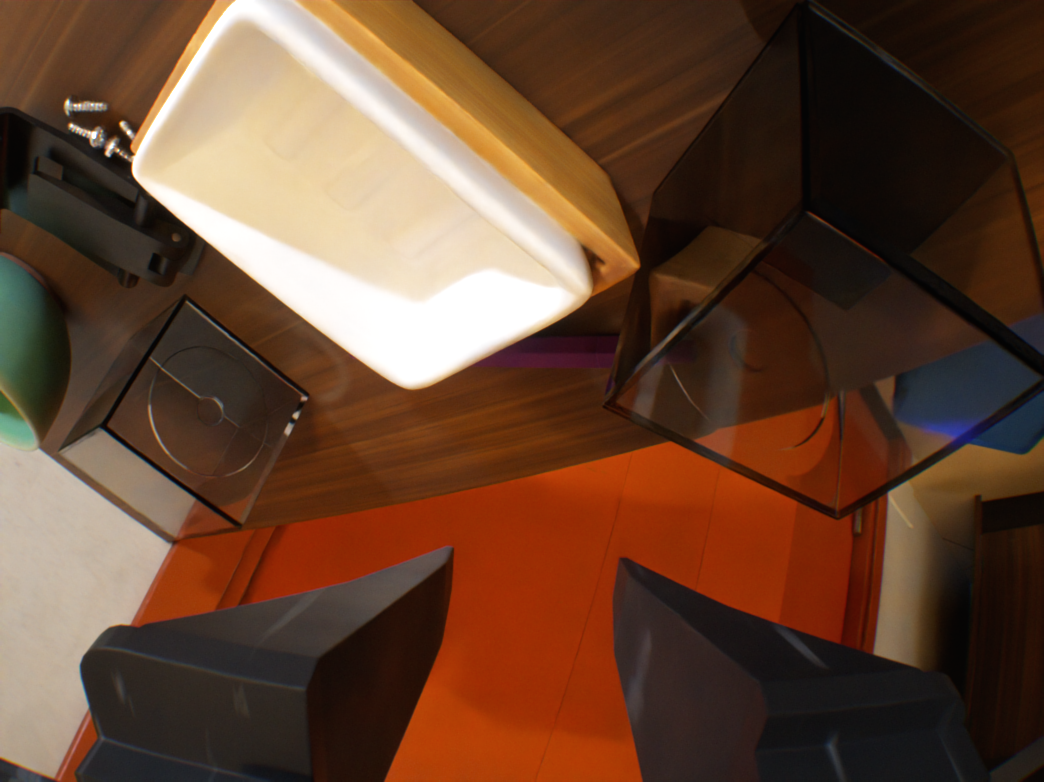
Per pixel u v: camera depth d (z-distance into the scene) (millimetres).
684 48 201
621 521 959
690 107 213
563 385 320
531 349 295
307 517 511
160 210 321
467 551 874
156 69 269
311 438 425
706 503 1014
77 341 448
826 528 1604
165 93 222
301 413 409
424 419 372
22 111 289
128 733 84
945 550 2055
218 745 82
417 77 191
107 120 298
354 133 230
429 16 216
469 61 215
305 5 185
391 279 261
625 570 141
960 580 2111
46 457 647
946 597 1976
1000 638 1528
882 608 1622
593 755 778
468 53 219
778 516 1041
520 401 337
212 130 234
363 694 101
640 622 127
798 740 73
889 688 74
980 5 158
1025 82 166
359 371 361
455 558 865
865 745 72
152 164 230
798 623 1417
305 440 429
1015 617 1538
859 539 1674
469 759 739
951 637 1943
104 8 256
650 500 989
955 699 70
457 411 358
